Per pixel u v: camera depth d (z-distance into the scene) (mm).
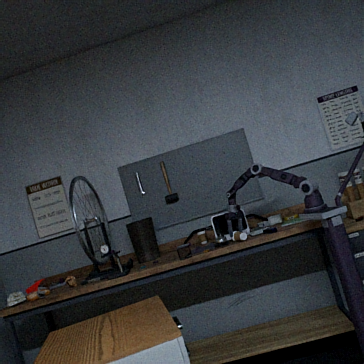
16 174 3368
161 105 3238
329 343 2906
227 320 3180
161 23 3216
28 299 2770
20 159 3364
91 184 3075
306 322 2869
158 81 3241
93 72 3299
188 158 3199
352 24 3083
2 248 3380
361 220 2771
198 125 3207
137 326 1821
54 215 3322
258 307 3154
